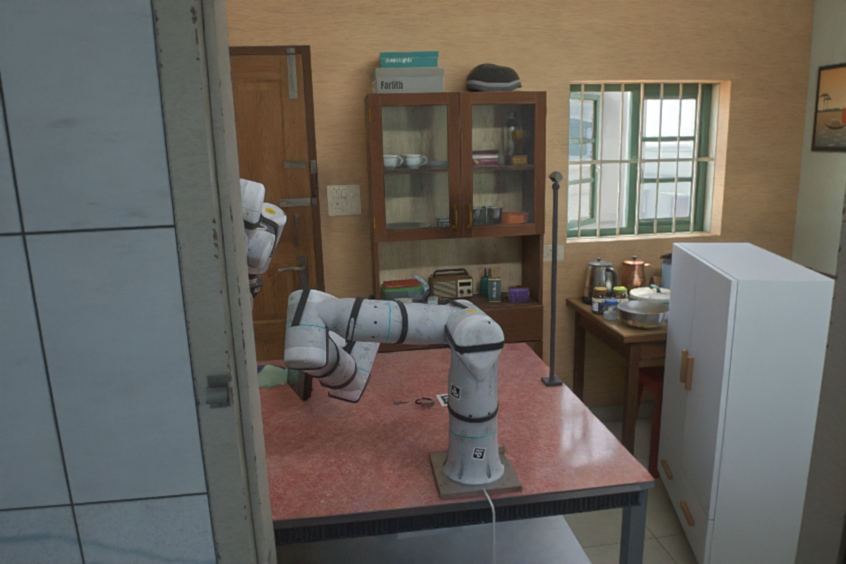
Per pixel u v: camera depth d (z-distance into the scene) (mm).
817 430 886
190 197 589
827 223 3067
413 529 1386
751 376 1835
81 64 546
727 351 1831
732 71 3055
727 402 1865
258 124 2786
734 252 2214
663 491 2677
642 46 2961
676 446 2370
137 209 581
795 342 1792
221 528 668
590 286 3020
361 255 2981
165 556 662
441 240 3004
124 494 640
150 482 641
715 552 1981
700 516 2044
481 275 3072
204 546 666
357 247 2969
